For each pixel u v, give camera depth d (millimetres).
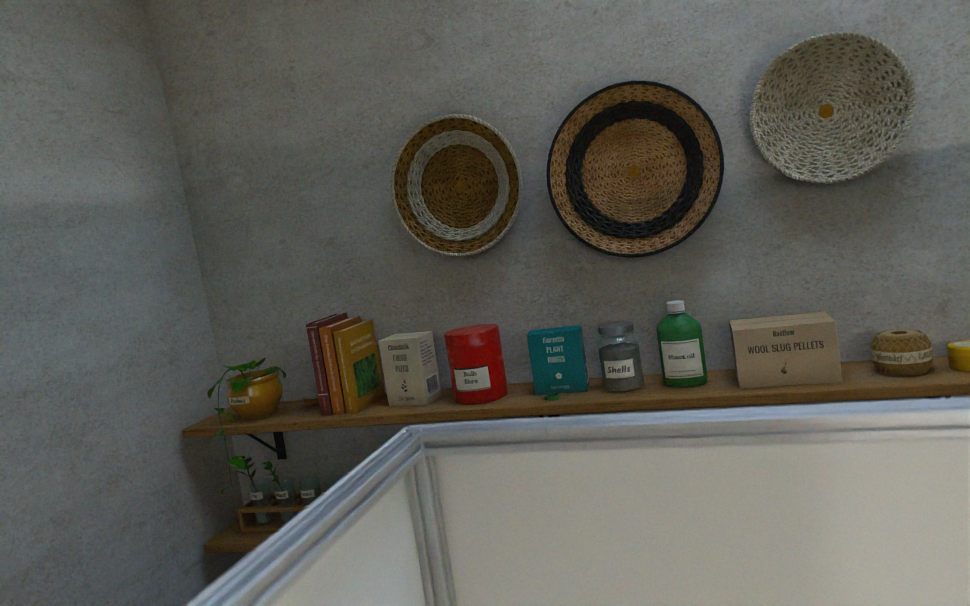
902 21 1303
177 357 1737
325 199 1706
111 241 1593
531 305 1585
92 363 1512
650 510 850
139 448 1602
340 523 705
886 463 766
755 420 771
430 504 904
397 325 1694
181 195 1813
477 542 925
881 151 1303
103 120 1614
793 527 804
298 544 633
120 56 1683
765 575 820
